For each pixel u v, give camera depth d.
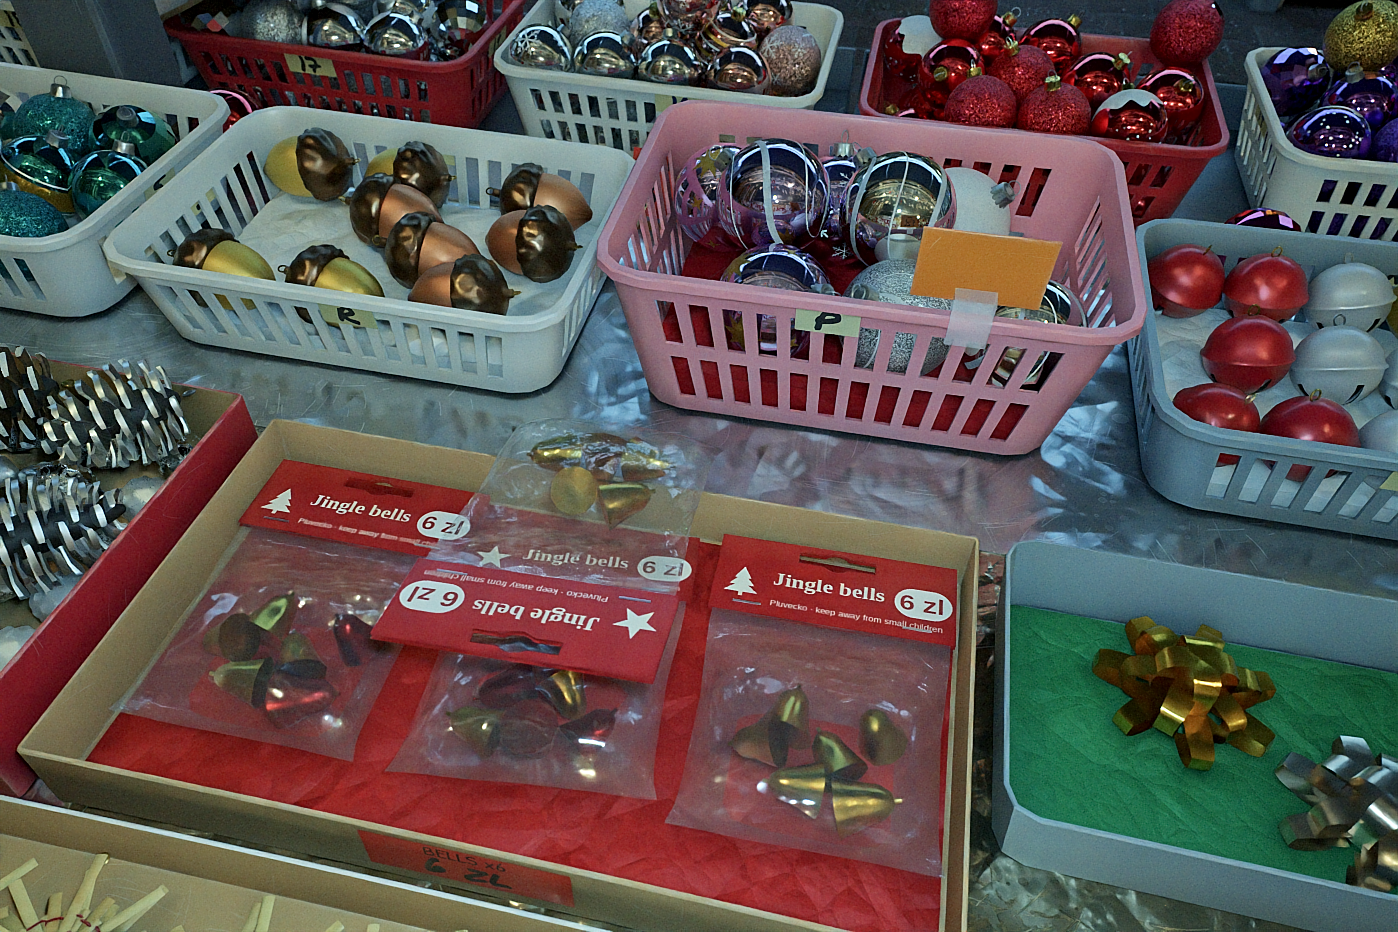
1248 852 0.383
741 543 0.467
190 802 0.370
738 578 0.453
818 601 0.445
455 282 0.533
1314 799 0.398
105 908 0.350
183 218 0.648
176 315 0.567
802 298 0.465
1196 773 0.405
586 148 0.630
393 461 0.496
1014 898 0.374
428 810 0.389
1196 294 0.556
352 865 0.378
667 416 0.550
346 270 0.543
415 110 0.821
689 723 0.416
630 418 0.549
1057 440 0.542
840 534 0.463
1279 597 0.431
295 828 0.366
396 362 0.558
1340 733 0.419
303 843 0.374
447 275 0.540
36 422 0.485
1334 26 0.750
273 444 0.496
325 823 0.358
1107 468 0.527
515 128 0.869
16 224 0.572
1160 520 0.503
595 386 0.566
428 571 0.398
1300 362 0.519
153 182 0.600
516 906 0.369
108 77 0.696
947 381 0.494
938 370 0.537
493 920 0.340
